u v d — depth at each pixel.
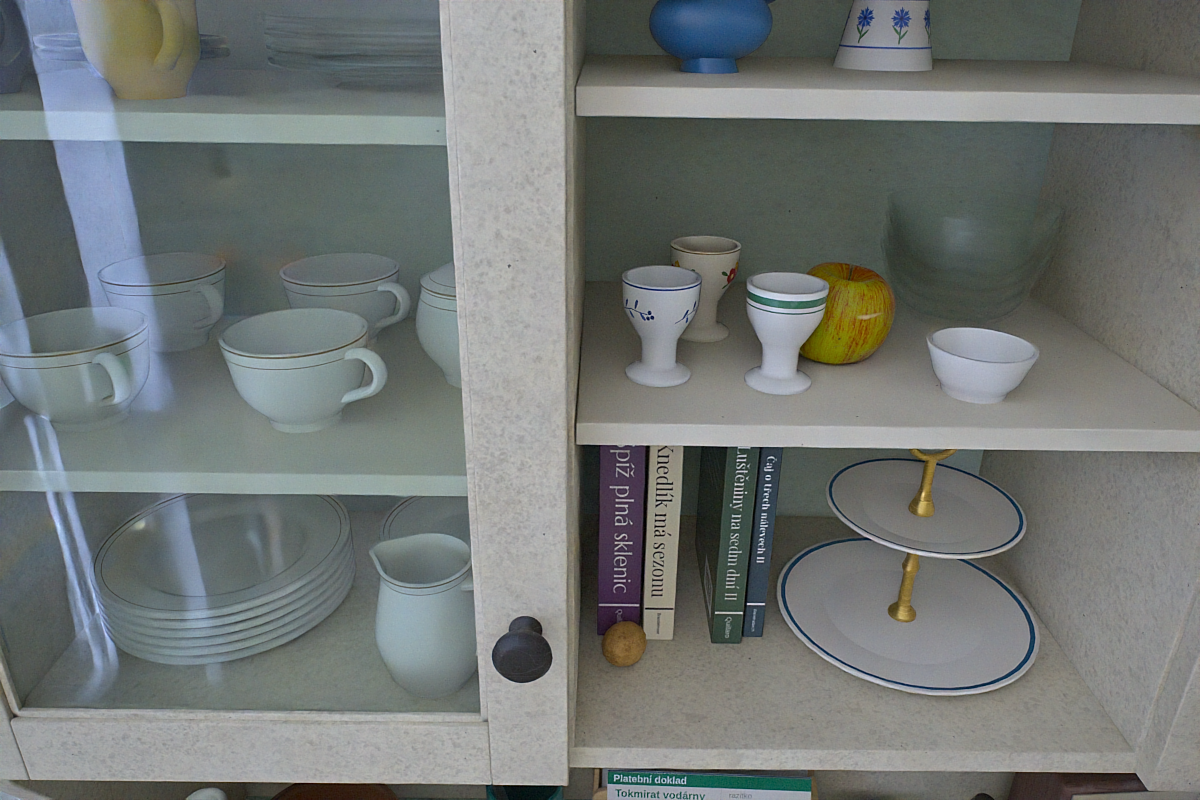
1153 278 0.571
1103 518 0.624
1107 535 0.619
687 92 0.424
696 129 0.700
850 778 0.991
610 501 0.634
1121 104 0.426
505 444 0.468
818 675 0.649
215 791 0.679
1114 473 0.611
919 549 0.605
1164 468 0.557
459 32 0.383
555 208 0.415
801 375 0.549
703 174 0.715
